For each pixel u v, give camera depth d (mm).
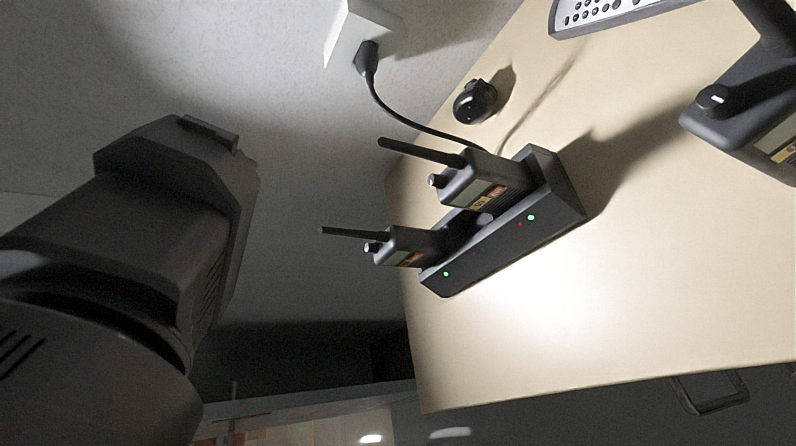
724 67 253
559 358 333
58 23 387
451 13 443
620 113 312
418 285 562
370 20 391
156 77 457
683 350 251
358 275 1195
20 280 101
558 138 366
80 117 492
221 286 162
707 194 251
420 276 480
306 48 454
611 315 296
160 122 129
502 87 451
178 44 424
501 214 370
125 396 86
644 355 271
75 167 572
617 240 300
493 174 306
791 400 776
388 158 678
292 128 572
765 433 803
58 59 420
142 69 445
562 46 377
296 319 1550
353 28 394
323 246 963
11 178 573
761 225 225
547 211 329
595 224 319
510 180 317
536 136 392
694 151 261
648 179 285
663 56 288
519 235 361
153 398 92
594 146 330
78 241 100
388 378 2273
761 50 155
